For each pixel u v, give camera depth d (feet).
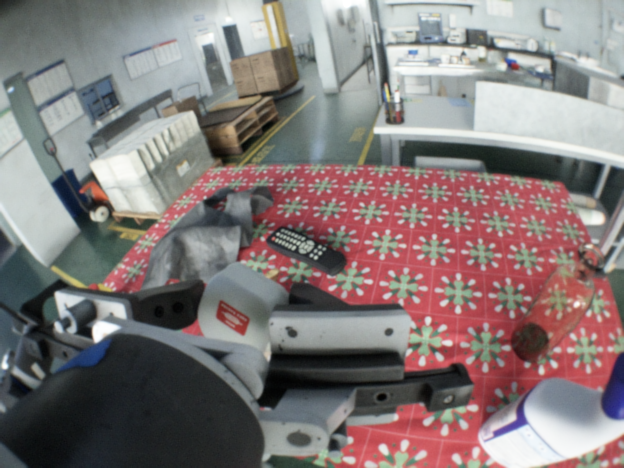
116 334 0.176
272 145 10.474
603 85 1.858
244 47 28.068
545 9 7.096
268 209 2.411
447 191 2.136
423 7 10.136
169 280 1.973
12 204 5.996
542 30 8.142
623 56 6.018
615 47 6.057
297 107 14.006
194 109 13.242
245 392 0.189
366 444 0.965
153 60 17.484
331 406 0.213
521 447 0.558
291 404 0.216
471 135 3.041
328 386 0.240
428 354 1.222
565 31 7.434
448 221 1.878
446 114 3.524
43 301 0.805
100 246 7.752
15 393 0.564
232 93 22.256
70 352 0.248
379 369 0.239
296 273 1.803
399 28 11.291
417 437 0.935
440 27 9.804
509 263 1.484
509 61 6.041
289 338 0.265
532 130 2.631
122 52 14.659
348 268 1.751
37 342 0.235
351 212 2.163
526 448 0.533
